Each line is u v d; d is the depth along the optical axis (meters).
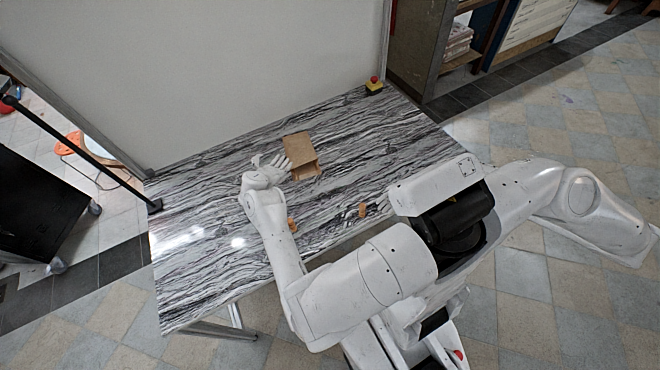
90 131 0.938
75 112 0.891
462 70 2.754
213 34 0.926
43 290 1.787
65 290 1.774
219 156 1.230
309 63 1.189
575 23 3.070
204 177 1.166
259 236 0.980
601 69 2.572
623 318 1.414
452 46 2.387
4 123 2.930
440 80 2.692
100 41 0.798
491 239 0.419
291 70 1.171
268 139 1.266
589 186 0.428
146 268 1.812
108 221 2.061
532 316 1.456
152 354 1.512
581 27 3.013
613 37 2.851
